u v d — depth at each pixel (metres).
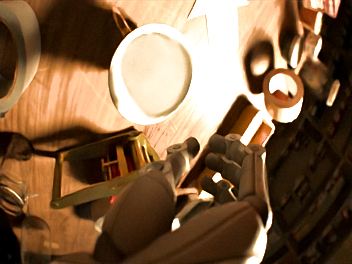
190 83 0.160
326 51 1.065
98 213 0.284
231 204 0.054
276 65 0.339
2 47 0.080
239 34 0.239
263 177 0.076
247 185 0.068
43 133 0.173
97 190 0.179
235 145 0.112
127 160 0.248
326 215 0.880
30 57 0.095
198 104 0.289
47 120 0.169
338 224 0.770
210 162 0.143
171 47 0.159
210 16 0.199
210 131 0.353
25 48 0.082
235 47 0.250
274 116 0.323
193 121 0.309
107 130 0.231
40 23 0.104
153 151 0.286
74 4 0.117
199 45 0.221
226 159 0.135
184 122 0.299
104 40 0.160
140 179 0.066
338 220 0.787
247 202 0.058
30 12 0.083
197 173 0.437
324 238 0.719
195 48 0.222
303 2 0.250
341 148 0.957
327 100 0.266
